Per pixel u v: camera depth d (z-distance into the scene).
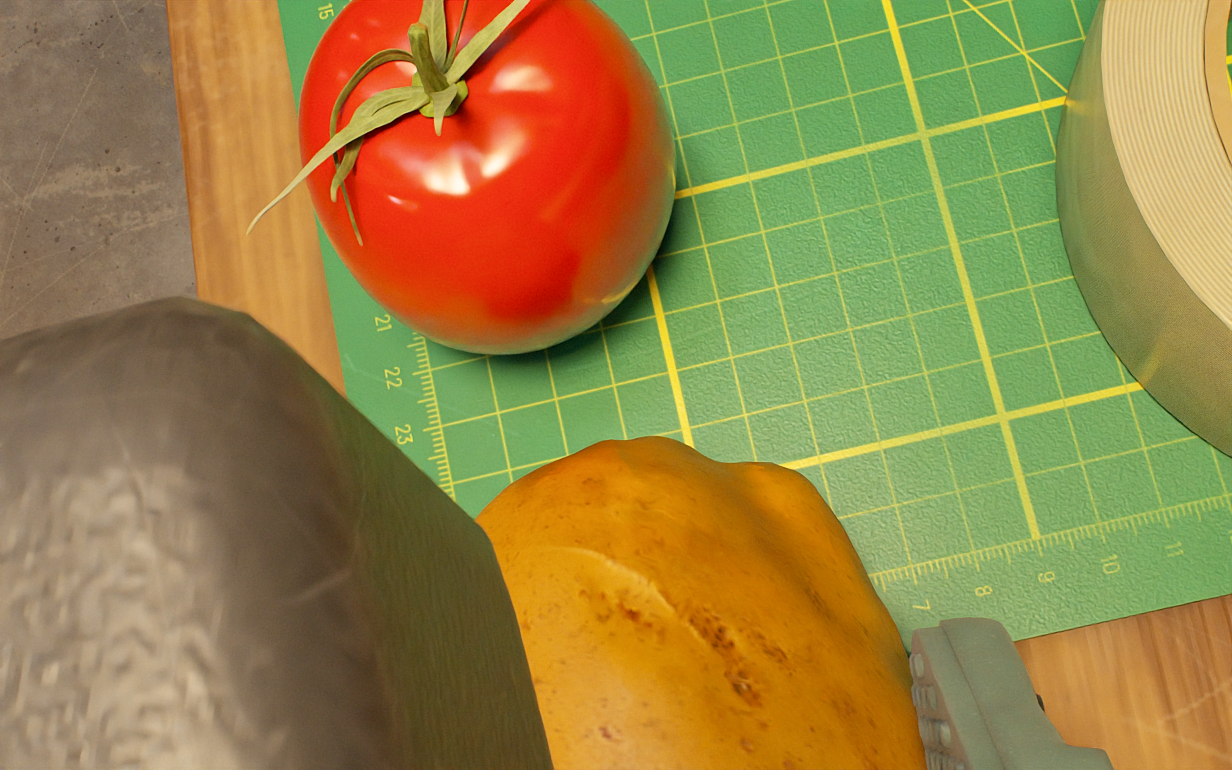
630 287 0.255
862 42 0.287
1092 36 0.244
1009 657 0.195
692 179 0.285
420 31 0.204
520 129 0.216
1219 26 0.229
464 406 0.281
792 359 0.275
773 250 0.280
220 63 0.305
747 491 0.229
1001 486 0.266
